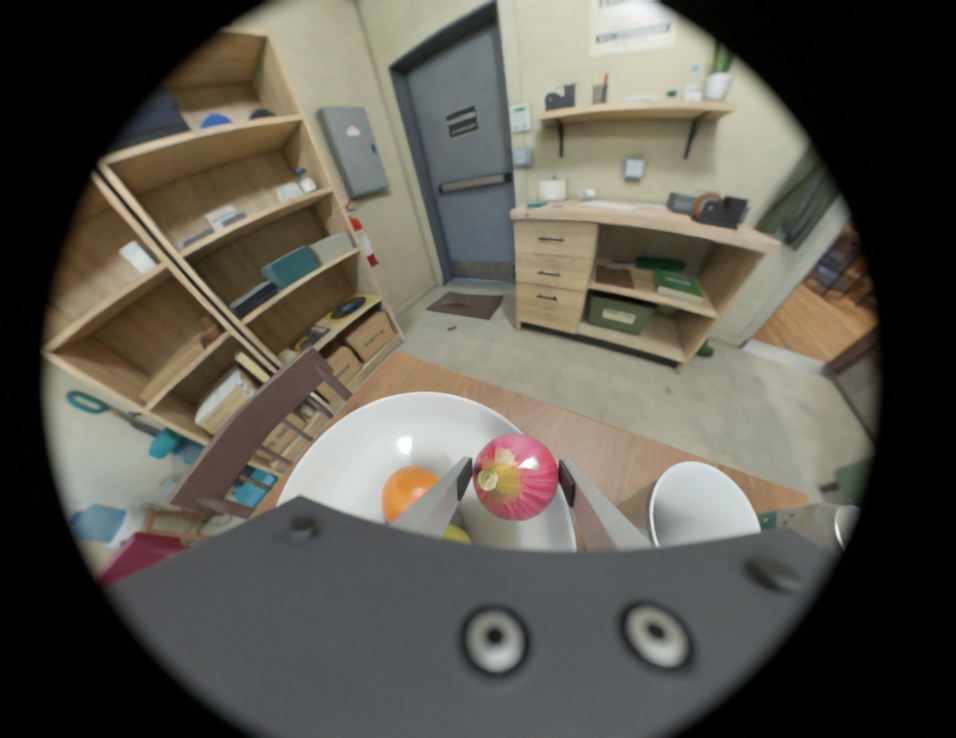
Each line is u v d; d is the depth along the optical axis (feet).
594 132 2.456
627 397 3.323
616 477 0.673
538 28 1.526
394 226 5.357
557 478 0.352
